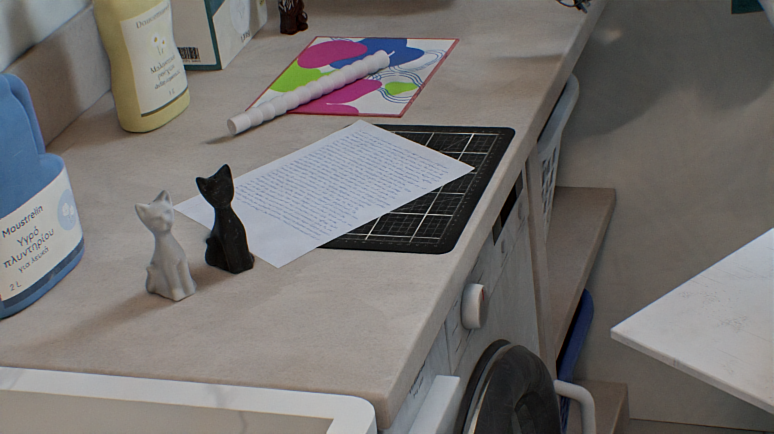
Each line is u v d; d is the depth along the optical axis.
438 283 1.501
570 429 2.609
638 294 2.612
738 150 2.421
